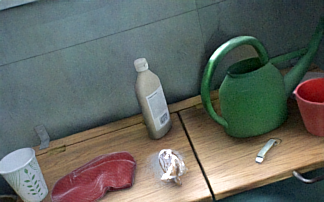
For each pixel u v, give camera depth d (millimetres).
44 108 991
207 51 1005
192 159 800
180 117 970
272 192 754
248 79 763
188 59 1005
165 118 900
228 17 971
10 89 948
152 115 865
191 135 879
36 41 904
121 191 766
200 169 767
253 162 746
